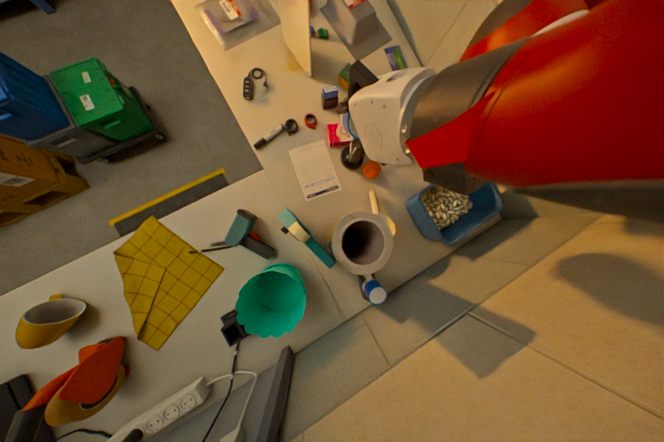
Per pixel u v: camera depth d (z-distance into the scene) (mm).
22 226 1209
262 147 548
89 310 470
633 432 156
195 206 516
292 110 566
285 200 548
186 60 1398
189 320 498
